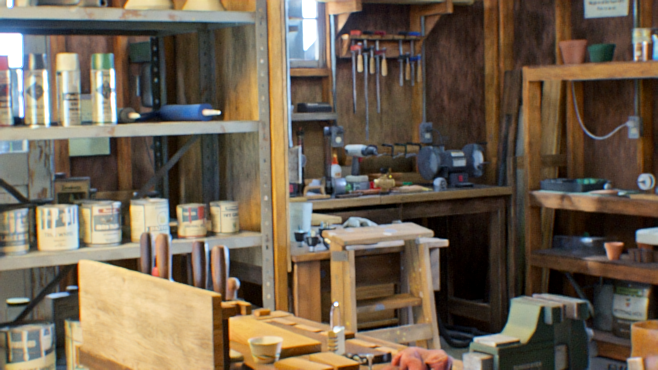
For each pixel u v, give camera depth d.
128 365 2.182
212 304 1.892
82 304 2.358
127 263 6.143
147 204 3.592
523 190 7.015
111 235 3.545
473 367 1.911
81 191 3.985
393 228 3.942
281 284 3.793
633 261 6.047
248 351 2.301
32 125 3.411
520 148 7.057
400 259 4.201
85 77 6.065
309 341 2.286
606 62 6.000
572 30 6.942
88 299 2.329
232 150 4.067
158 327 2.063
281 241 3.786
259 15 3.720
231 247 3.707
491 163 7.409
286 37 3.786
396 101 7.079
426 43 7.176
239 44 3.985
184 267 6.401
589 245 6.923
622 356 6.018
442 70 7.247
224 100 4.096
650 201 5.808
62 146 5.926
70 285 5.978
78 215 3.657
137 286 2.128
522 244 7.029
